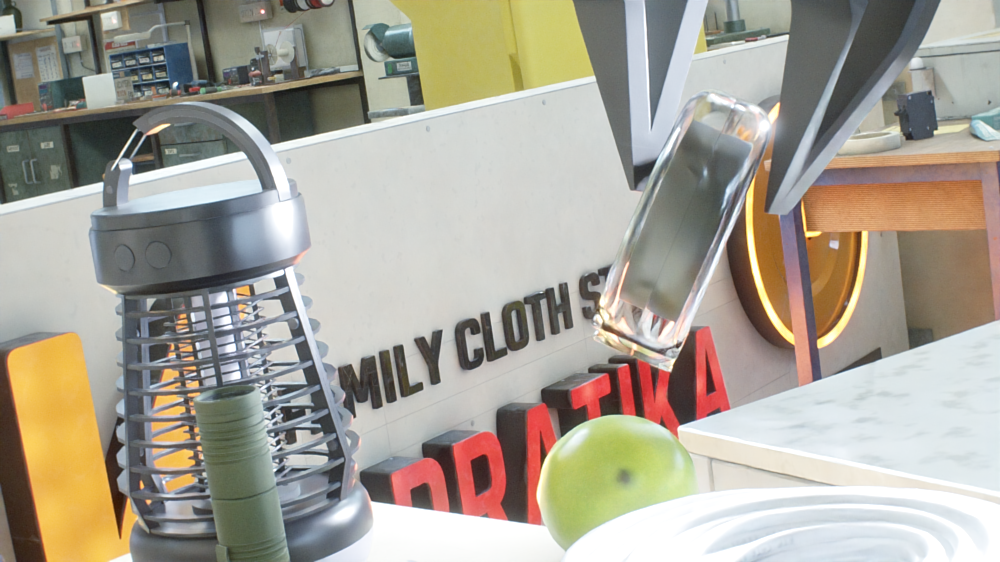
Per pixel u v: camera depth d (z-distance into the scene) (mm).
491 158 2541
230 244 674
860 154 2756
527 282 2605
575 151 2714
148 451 747
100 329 1948
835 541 563
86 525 1850
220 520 624
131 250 675
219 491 621
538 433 2517
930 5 459
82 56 9384
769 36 5960
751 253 3059
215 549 683
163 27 8782
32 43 9652
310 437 2220
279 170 697
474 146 2509
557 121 2677
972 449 899
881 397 1034
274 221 687
